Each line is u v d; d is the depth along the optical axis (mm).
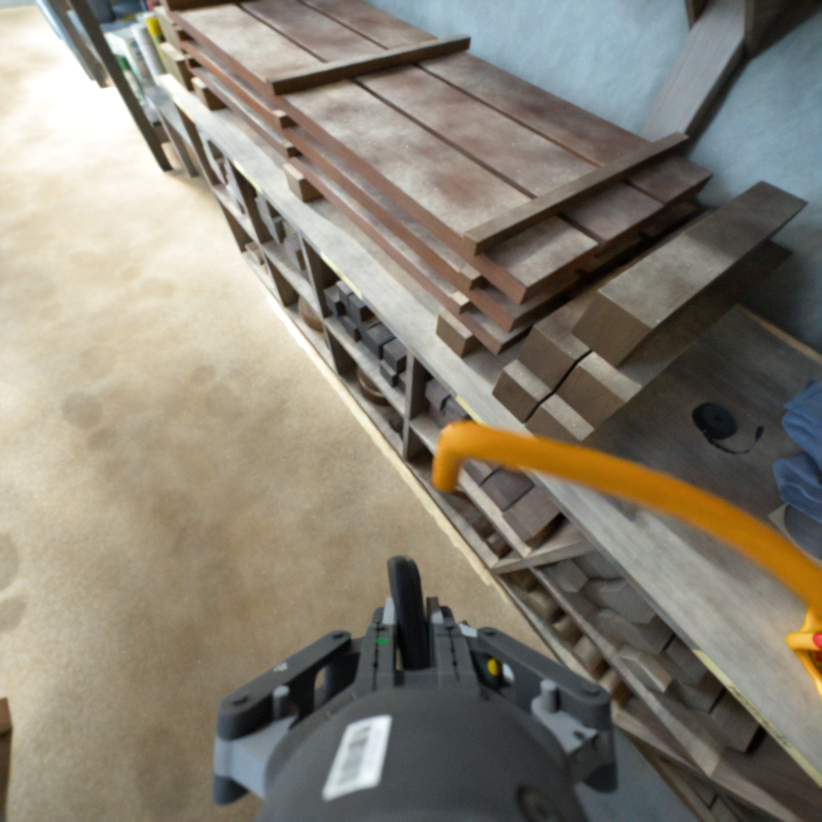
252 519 967
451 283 442
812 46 430
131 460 1034
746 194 414
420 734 62
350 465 1057
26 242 1482
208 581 887
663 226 486
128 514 958
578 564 570
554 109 556
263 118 637
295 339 1289
